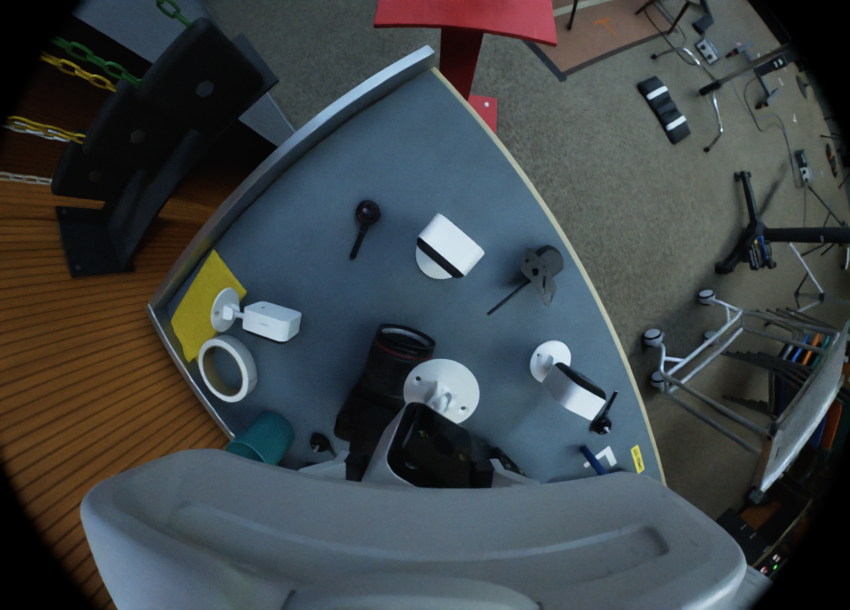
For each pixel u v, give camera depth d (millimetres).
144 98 152
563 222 1163
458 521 67
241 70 216
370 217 306
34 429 95
